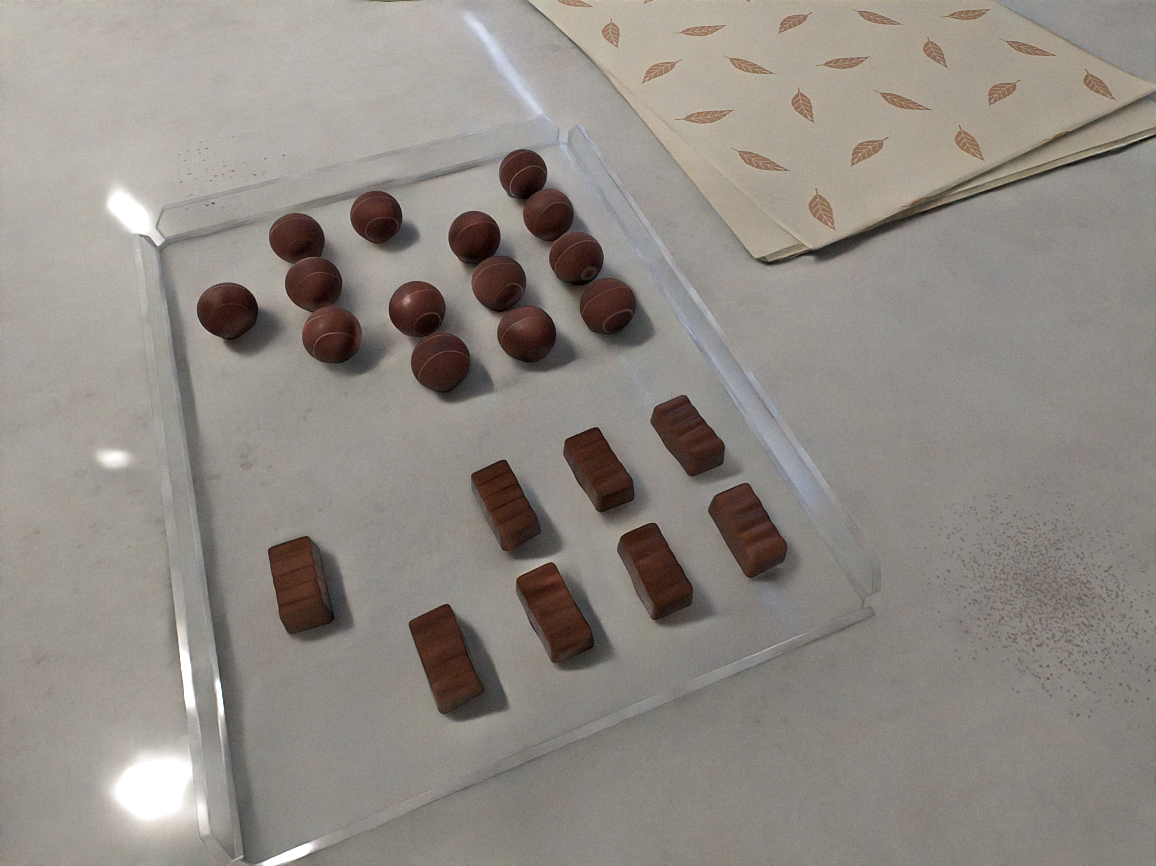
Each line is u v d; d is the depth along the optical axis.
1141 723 0.303
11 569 0.345
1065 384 0.397
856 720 0.304
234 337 0.414
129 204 0.484
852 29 0.578
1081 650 0.319
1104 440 0.377
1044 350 0.409
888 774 0.293
